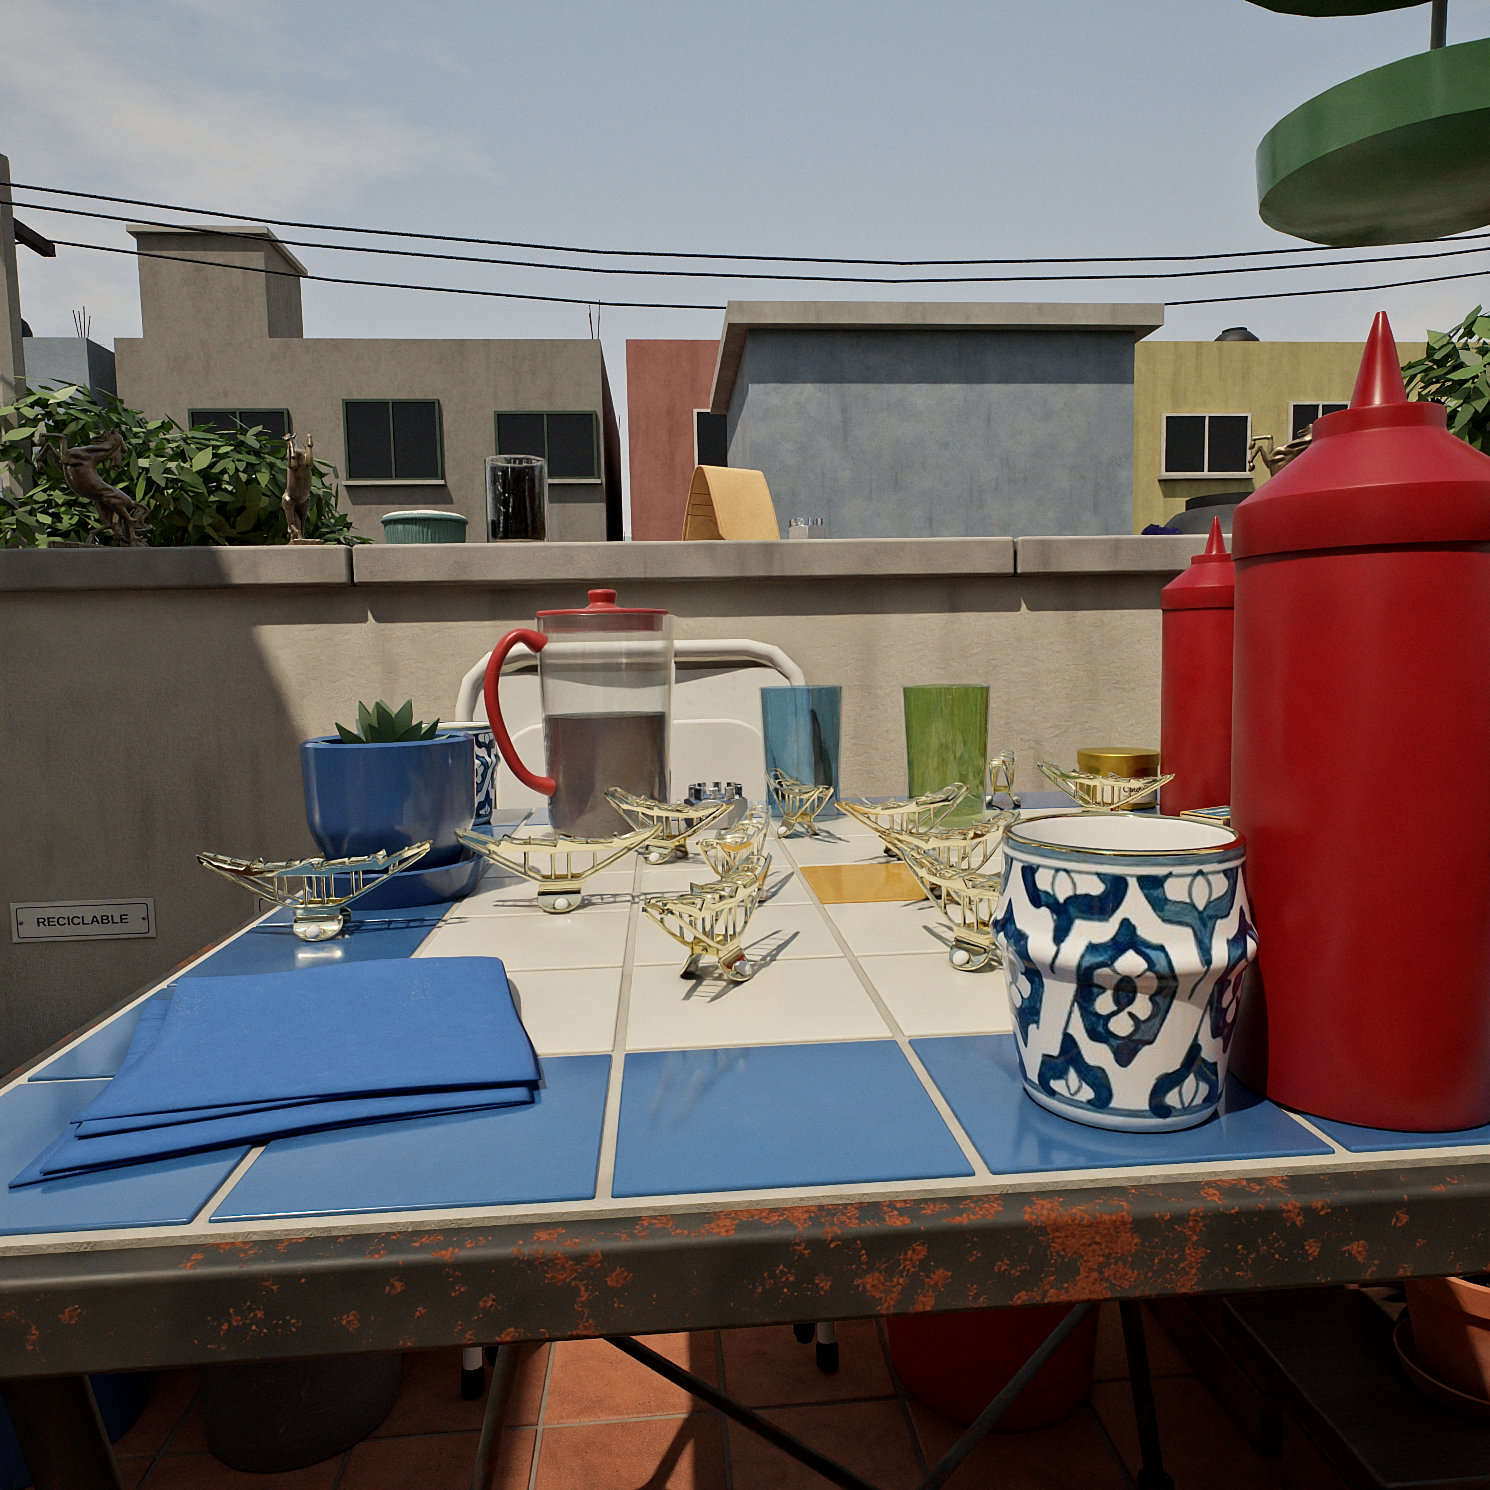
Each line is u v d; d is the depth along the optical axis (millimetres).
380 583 1284
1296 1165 288
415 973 418
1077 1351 1165
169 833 1306
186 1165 298
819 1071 355
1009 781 919
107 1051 387
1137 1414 1041
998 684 1377
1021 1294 271
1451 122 560
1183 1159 291
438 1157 300
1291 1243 277
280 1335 256
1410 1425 887
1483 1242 281
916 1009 414
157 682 1290
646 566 1307
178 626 1287
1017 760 1388
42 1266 256
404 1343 259
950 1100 330
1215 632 806
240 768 1307
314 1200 277
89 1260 259
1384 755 295
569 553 1298
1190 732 823
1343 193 627
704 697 1328
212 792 1306
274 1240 266
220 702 1298
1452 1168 290
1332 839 304
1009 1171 287
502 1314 261
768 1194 278
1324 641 301
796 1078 350
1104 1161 290
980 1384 1150
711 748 1305
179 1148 302
